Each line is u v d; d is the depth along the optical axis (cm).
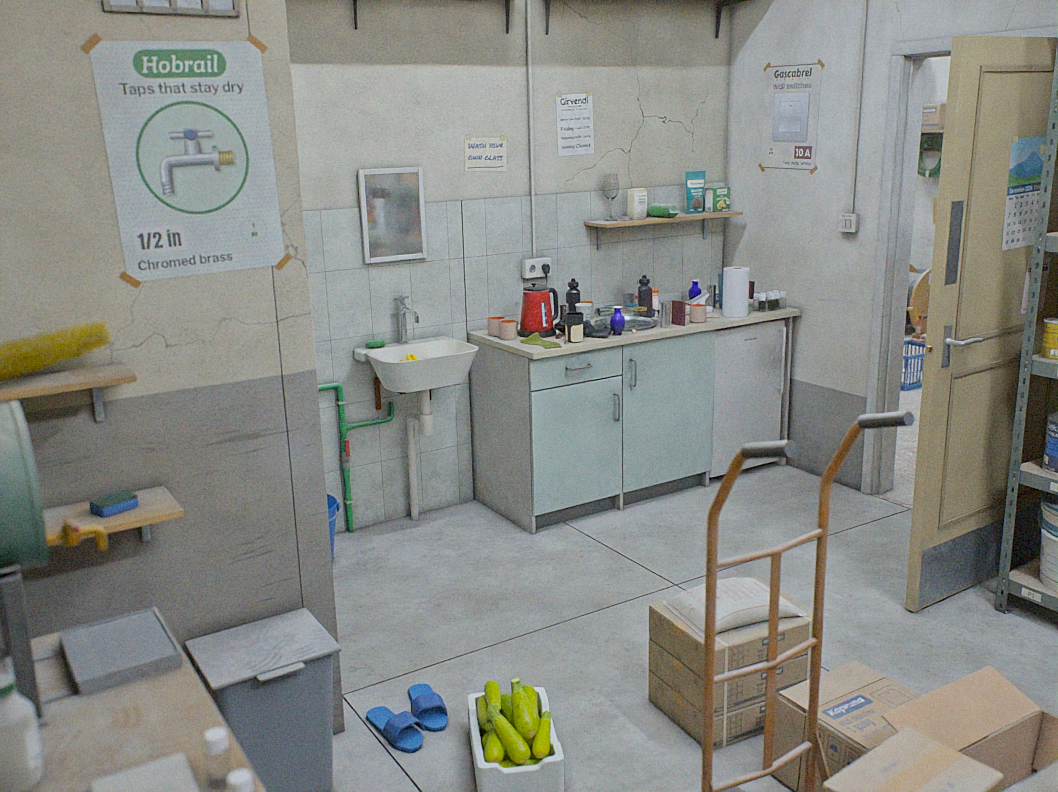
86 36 234.1
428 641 362.5
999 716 248.6
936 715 245.3
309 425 282.8
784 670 301.9
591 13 476.2
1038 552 417.8
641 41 494.4
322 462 287.3
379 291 447.3
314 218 424.8
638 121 503.4
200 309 260.3
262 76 256.3
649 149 510.6
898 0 436.6
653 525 460.5
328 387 440.5
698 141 526.2
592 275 507.0
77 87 235.2
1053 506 353.2
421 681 336.7
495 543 445.3
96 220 243.1
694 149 525.9
